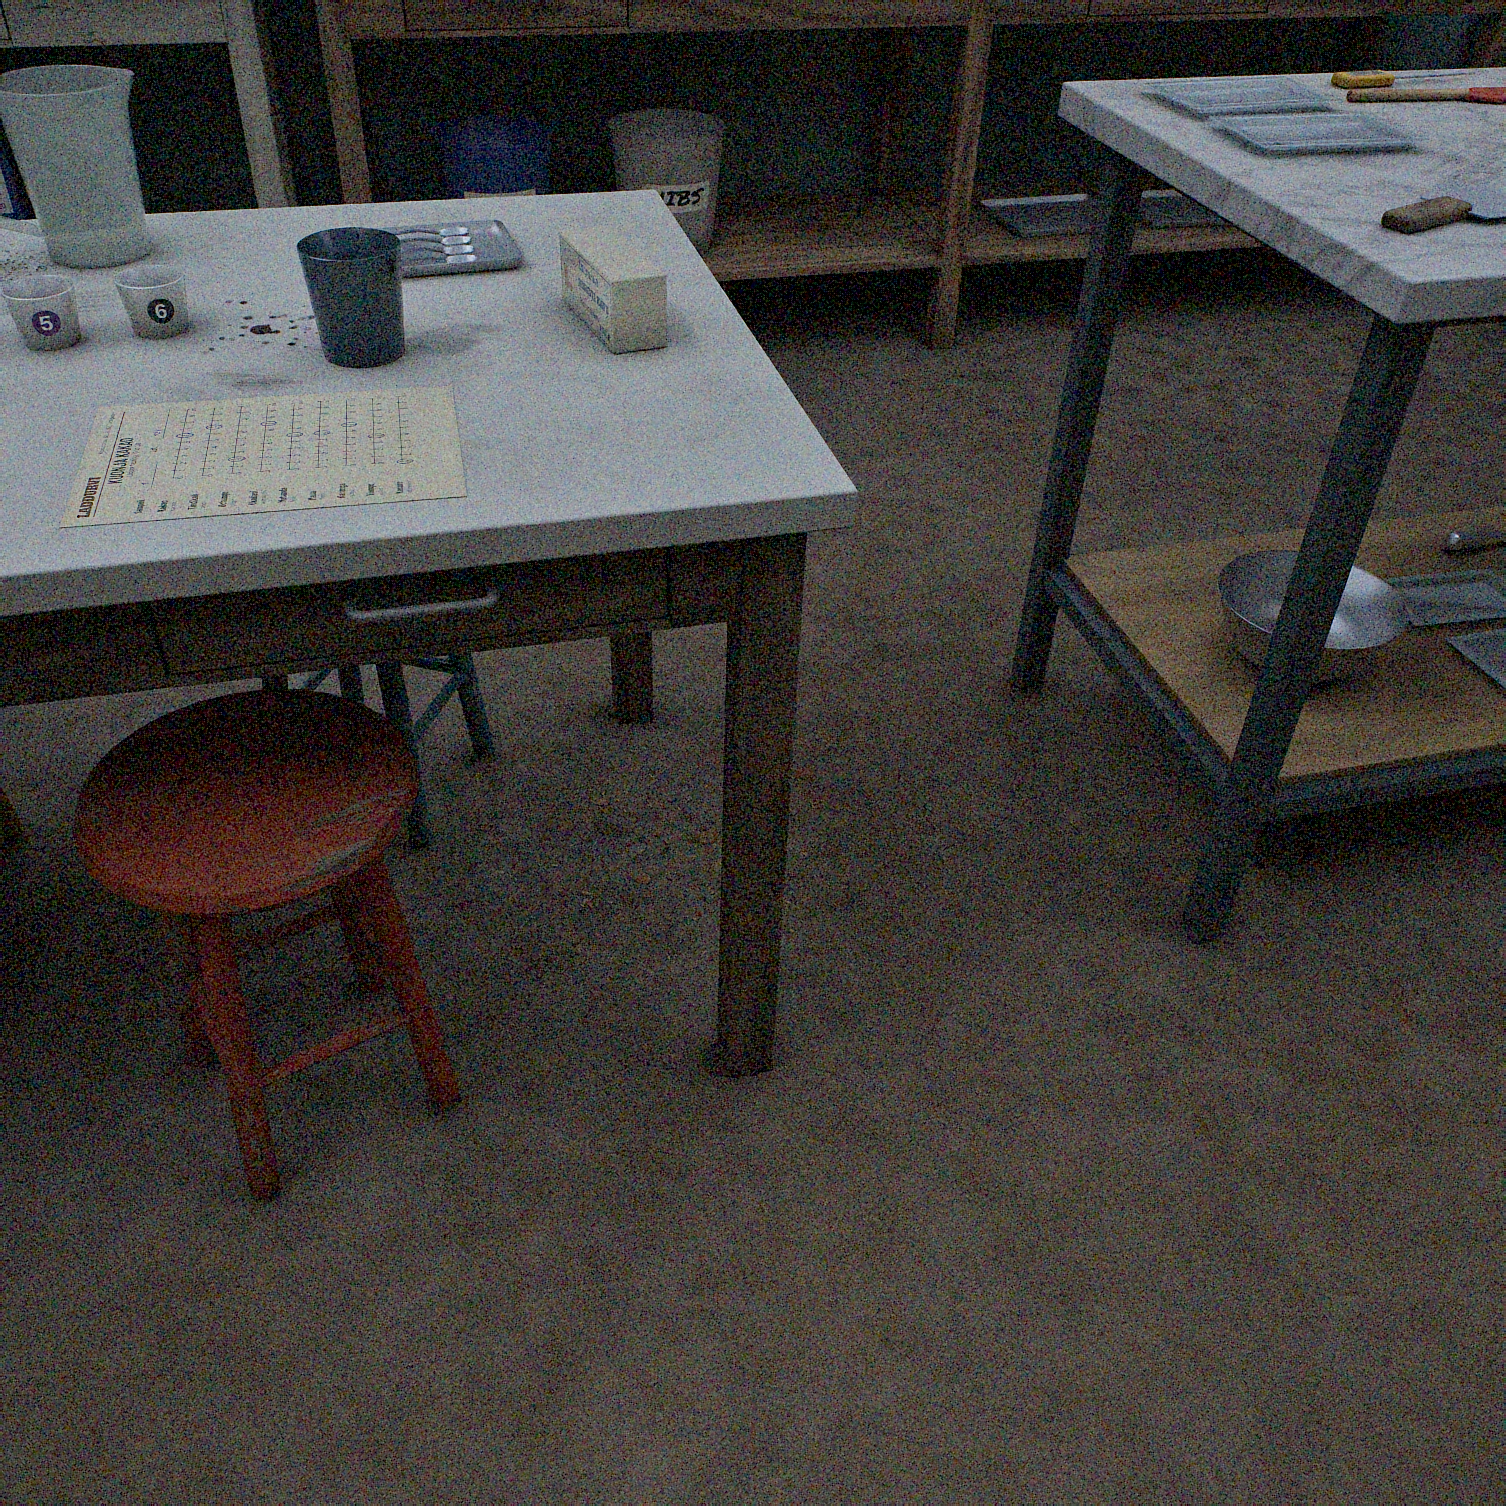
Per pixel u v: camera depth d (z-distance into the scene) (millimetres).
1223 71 3599
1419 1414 1296
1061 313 3474
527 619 1134
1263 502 2714
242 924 1744
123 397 1193
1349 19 3599
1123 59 3513
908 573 2463
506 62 3157
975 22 2831
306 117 3123
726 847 1395
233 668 1096
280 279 1423
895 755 2053
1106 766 2047
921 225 3308
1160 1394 1304
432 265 1432
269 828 1234
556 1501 1213
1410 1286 1399
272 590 1060
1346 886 1859
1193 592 1979
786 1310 1359
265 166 2661
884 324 3382
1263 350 3324
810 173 3489
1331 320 3492
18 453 1107
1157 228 3344
